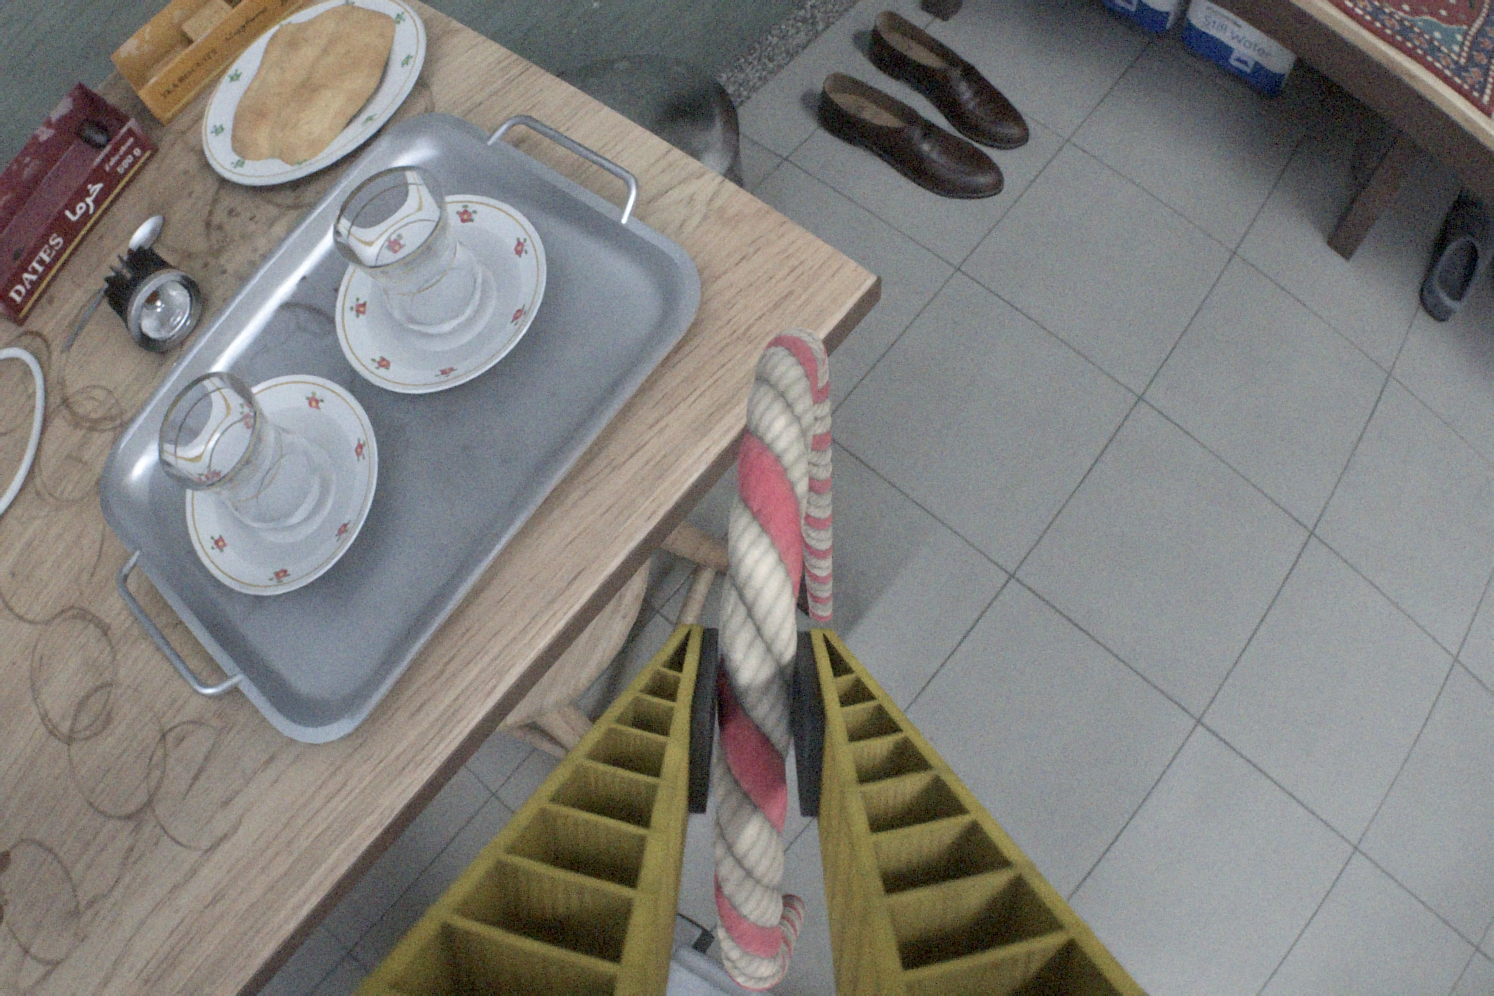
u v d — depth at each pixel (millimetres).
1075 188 1359
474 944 59
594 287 503
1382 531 1135
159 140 591
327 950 1075
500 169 529
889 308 1315
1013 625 1152
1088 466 1212
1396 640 1081
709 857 1090
